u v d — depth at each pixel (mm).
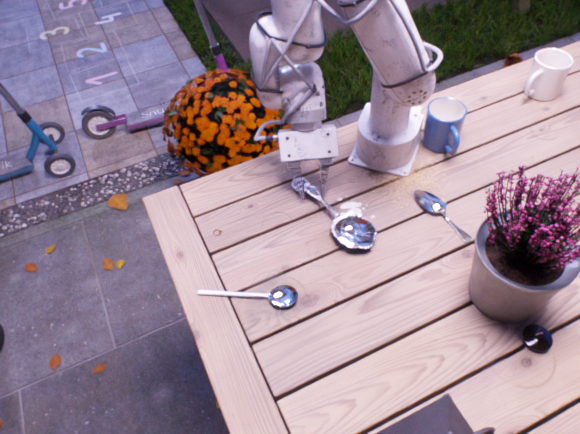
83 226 1941
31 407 1501
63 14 2976
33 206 2015
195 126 1637
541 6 2806
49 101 2446
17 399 1519
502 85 1199
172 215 985
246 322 831
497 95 1176
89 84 2522
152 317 1675
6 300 1743
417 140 1040
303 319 837
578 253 625
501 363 768
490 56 2529
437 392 757
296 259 907
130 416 1471
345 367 796
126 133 2270
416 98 800
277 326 824
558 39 2603
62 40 2795
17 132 2308
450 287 856
